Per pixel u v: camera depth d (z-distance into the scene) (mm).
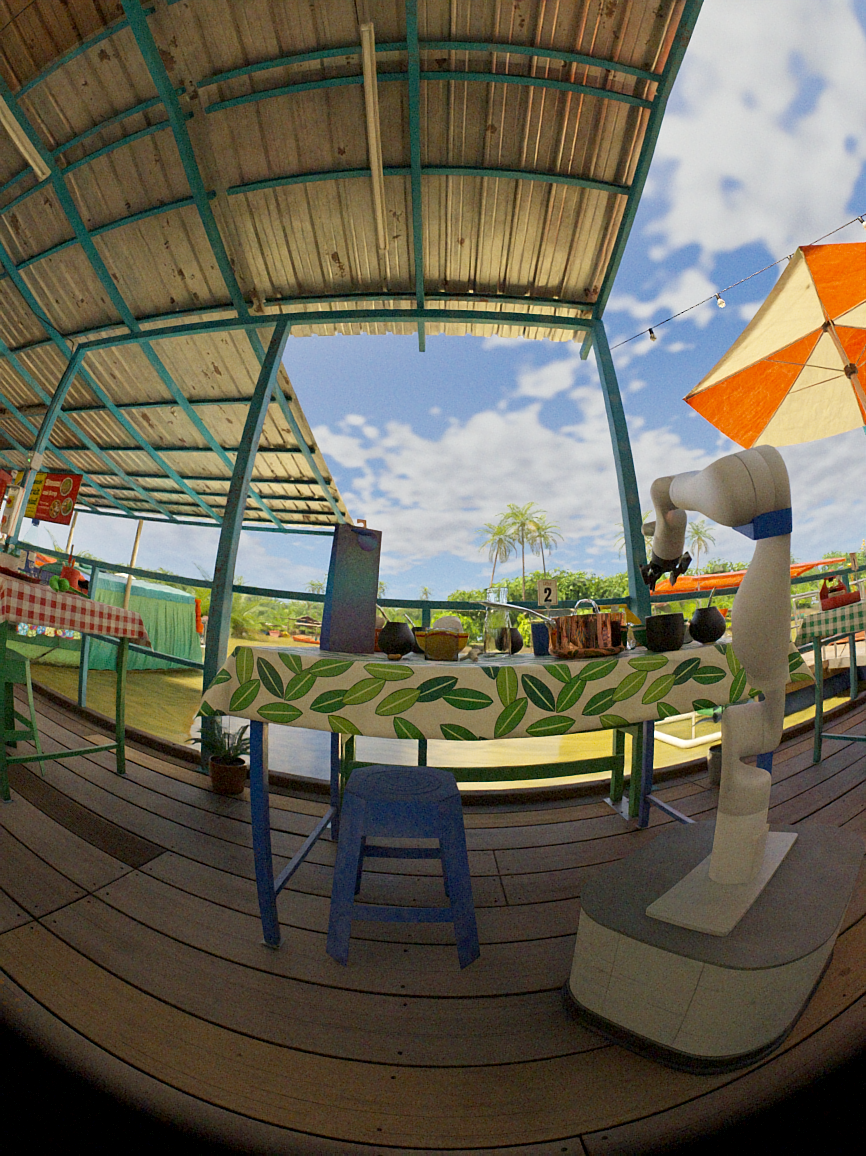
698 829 545
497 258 2259
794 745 1320
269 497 5106
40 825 414
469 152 1681
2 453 4084
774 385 2029
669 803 1157
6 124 669
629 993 204
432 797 639
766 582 412
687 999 140
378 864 866
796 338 1748
